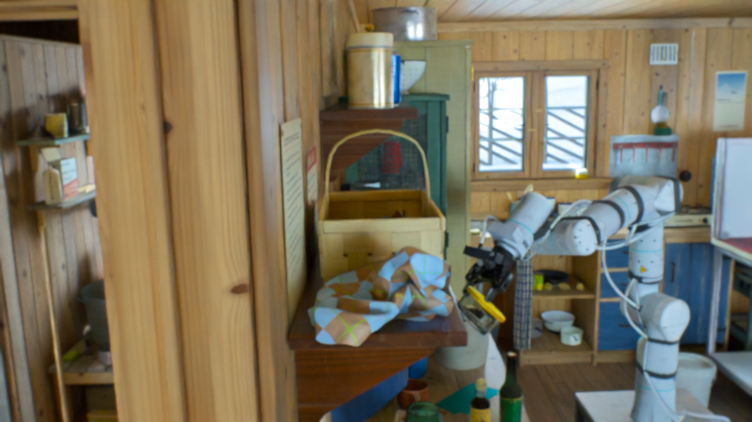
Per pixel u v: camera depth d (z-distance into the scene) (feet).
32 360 10.273
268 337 2.005
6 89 9.701
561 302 15.749
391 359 2.834
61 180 10.543
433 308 2.867
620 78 14.788
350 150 4.573
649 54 14.678
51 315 10.067
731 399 12.535
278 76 2.630
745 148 12.248
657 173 15.002
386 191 4.085
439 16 13.214
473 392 6.869
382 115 4.366
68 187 10.723
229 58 1.818
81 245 12.083
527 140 15.046
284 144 2.706
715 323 12.711
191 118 1.848
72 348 11.412
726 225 12.510
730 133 15.021
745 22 14.500
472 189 15.198
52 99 11.087
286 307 2.719
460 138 8.501
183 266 1.926
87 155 12.416
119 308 1.950
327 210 3.609
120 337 1.966
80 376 10.723
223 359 1.979
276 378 2.069
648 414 7.163
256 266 1.964
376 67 4.422
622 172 15.162
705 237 13.681
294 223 2.996
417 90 8.389
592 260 14.122
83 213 12.199
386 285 2.819
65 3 3.601
